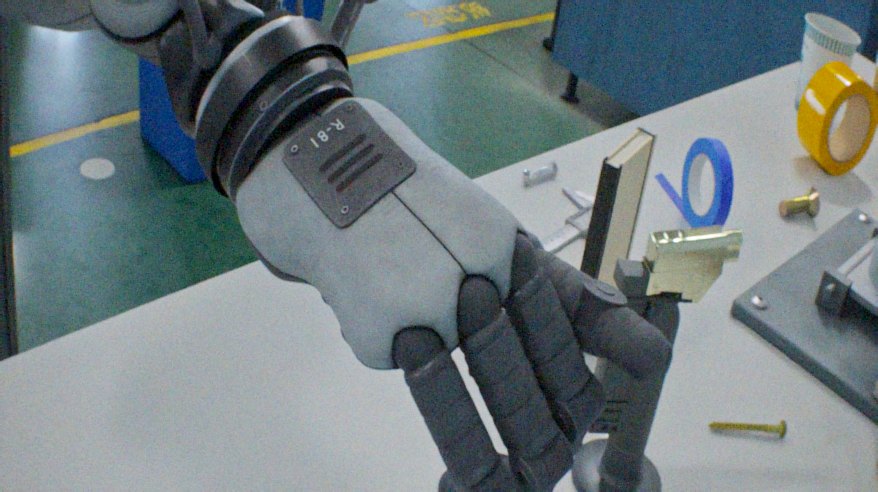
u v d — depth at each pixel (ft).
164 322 2.557
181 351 2.484
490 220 1.092
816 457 2.618
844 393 2.844
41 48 10.618
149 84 9.124
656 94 10.957
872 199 4.039
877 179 4.224
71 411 2.237
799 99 4.609
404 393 2.529
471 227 1.087
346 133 1.174
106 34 1.266
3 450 2.091
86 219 8.250
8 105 3.717
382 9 13.190
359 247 1.089
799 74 4.607
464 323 1.054
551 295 1.104
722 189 3.309
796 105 4.641
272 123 1.180
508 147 10.725
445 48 12.533
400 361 1.051
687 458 2.528
